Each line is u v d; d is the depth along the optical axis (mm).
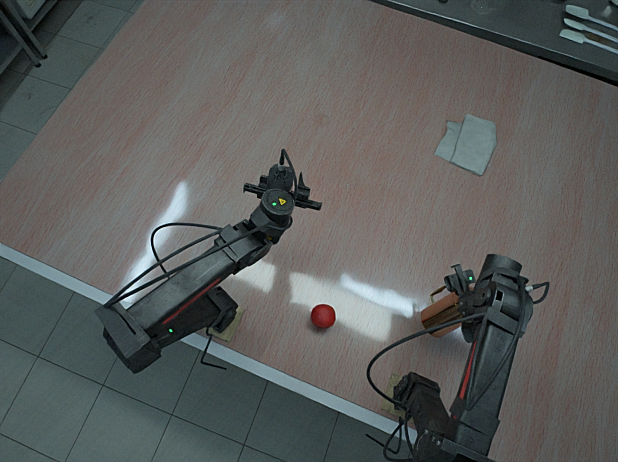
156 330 652
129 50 1340
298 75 1324
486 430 550
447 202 1174
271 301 1051
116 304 627
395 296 1067
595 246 1140
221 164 1193
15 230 1095
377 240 1123
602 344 1038
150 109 1256
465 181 1201
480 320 629
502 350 590
